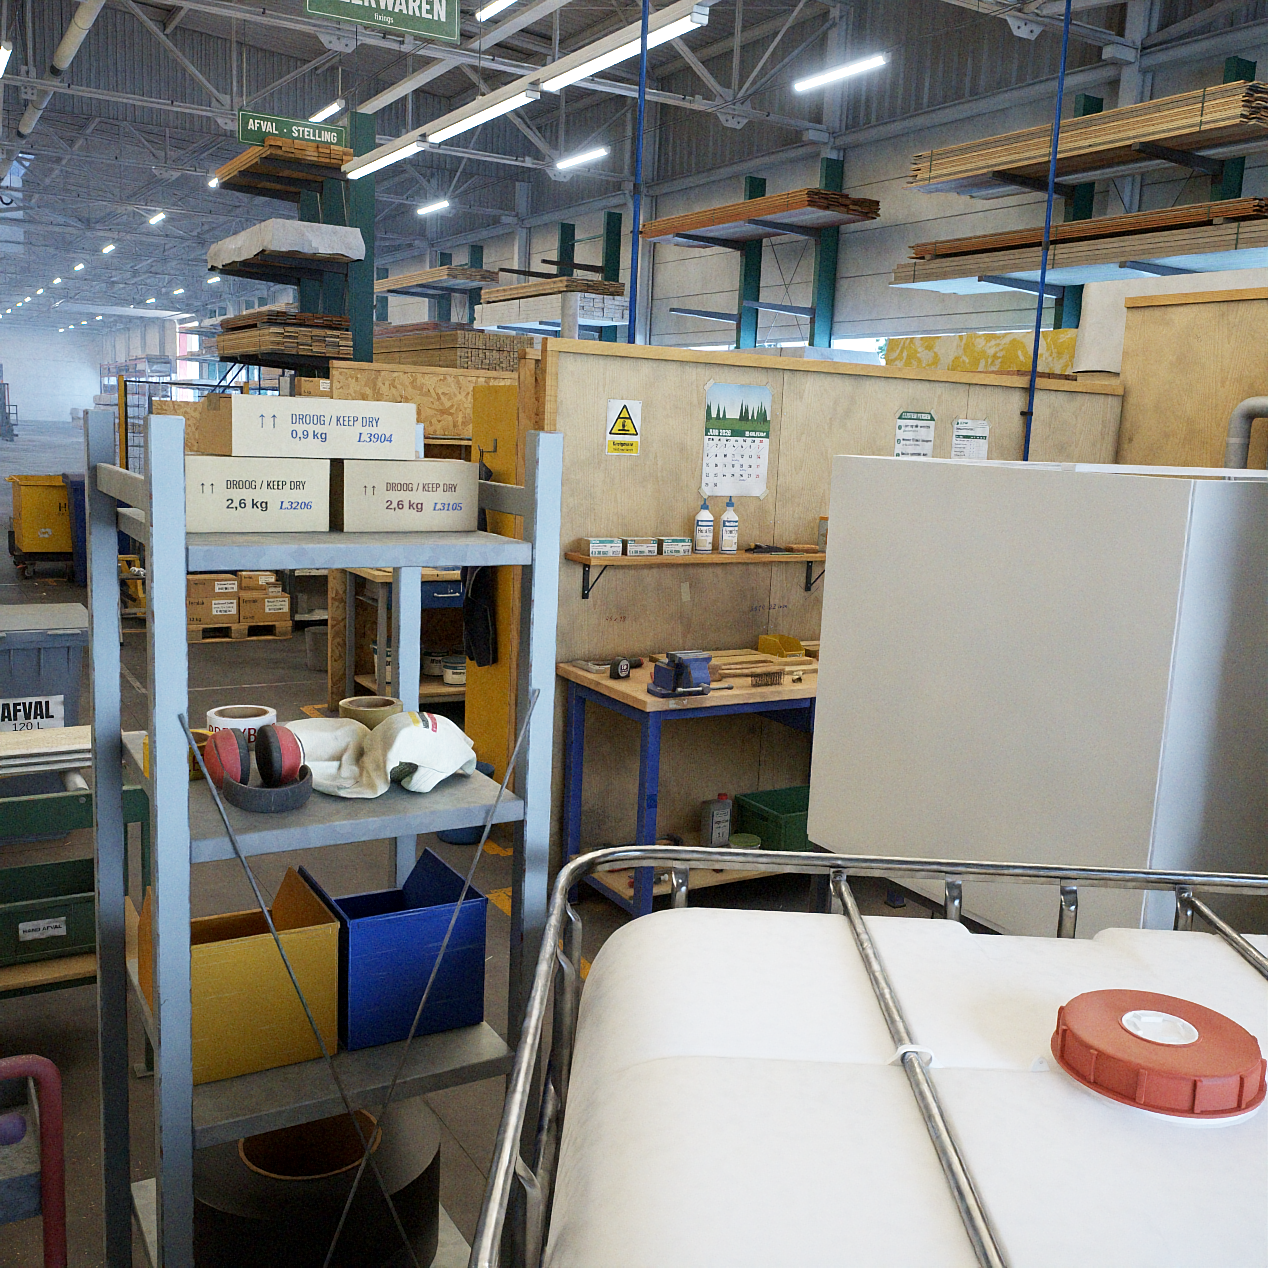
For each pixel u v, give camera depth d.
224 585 9.468
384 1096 1.722
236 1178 1.851
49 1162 1.519
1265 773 2.499
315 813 1.657
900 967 1.472
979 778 2.717
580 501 4.501
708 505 4.658
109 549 1.915
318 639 8.569
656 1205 1.011
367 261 14.562
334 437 1.692
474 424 5.546
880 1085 1.202
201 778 1.783
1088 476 2.437
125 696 7.598
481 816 1.729
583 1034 1.423
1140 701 2.358
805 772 5.243
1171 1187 1.058
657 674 4.127
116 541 1.919
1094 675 2.445
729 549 4.701
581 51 6.272
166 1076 1.561
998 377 5.413
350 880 4.794
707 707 4.185
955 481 2.740
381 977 1.805
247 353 14.779
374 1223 1.817
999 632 2.650
